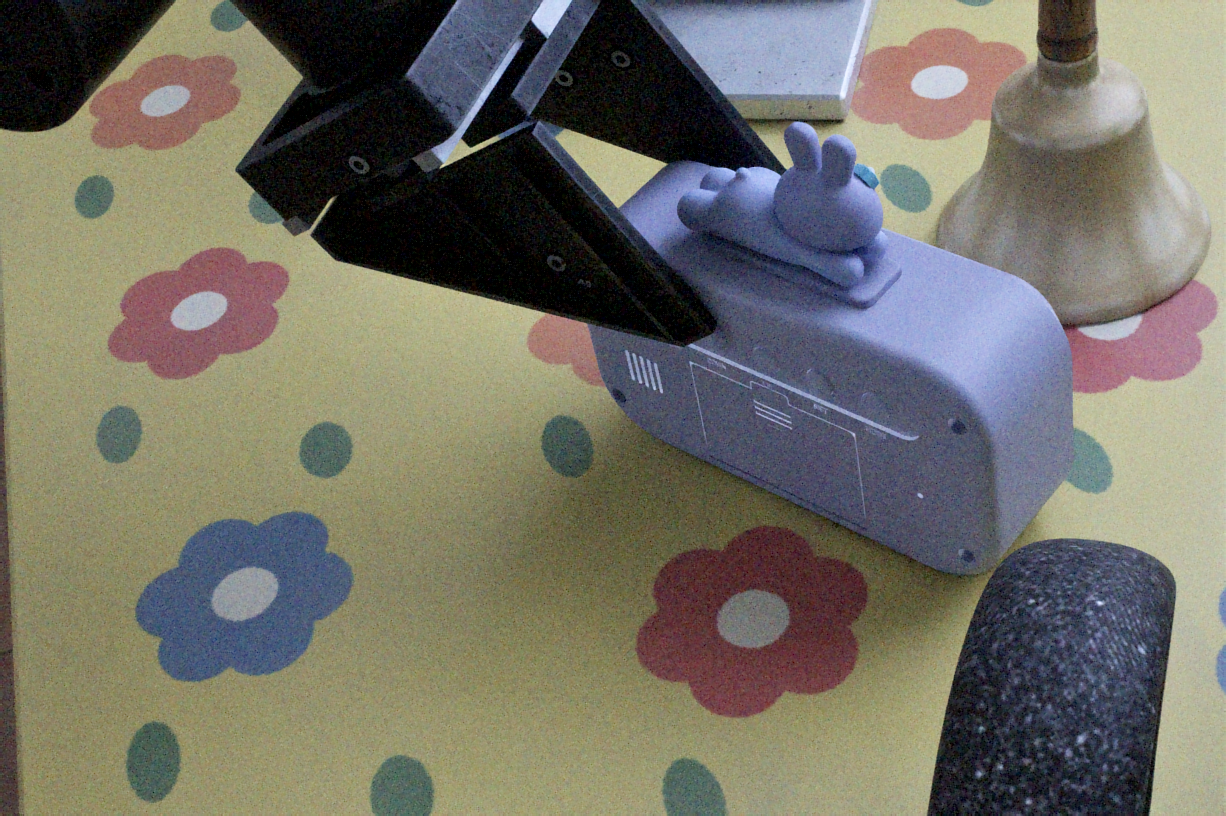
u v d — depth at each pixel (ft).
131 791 1.654
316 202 1.593
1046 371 1.534
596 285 1.642
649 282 1.613
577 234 1.584
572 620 1.704
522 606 1.726
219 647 1.753
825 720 1.582
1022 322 1.525
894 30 2.253
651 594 1.709
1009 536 1.594
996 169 1.857
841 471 1.654
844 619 1.653
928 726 1.561
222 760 1.661
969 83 2.156
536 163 1.555
